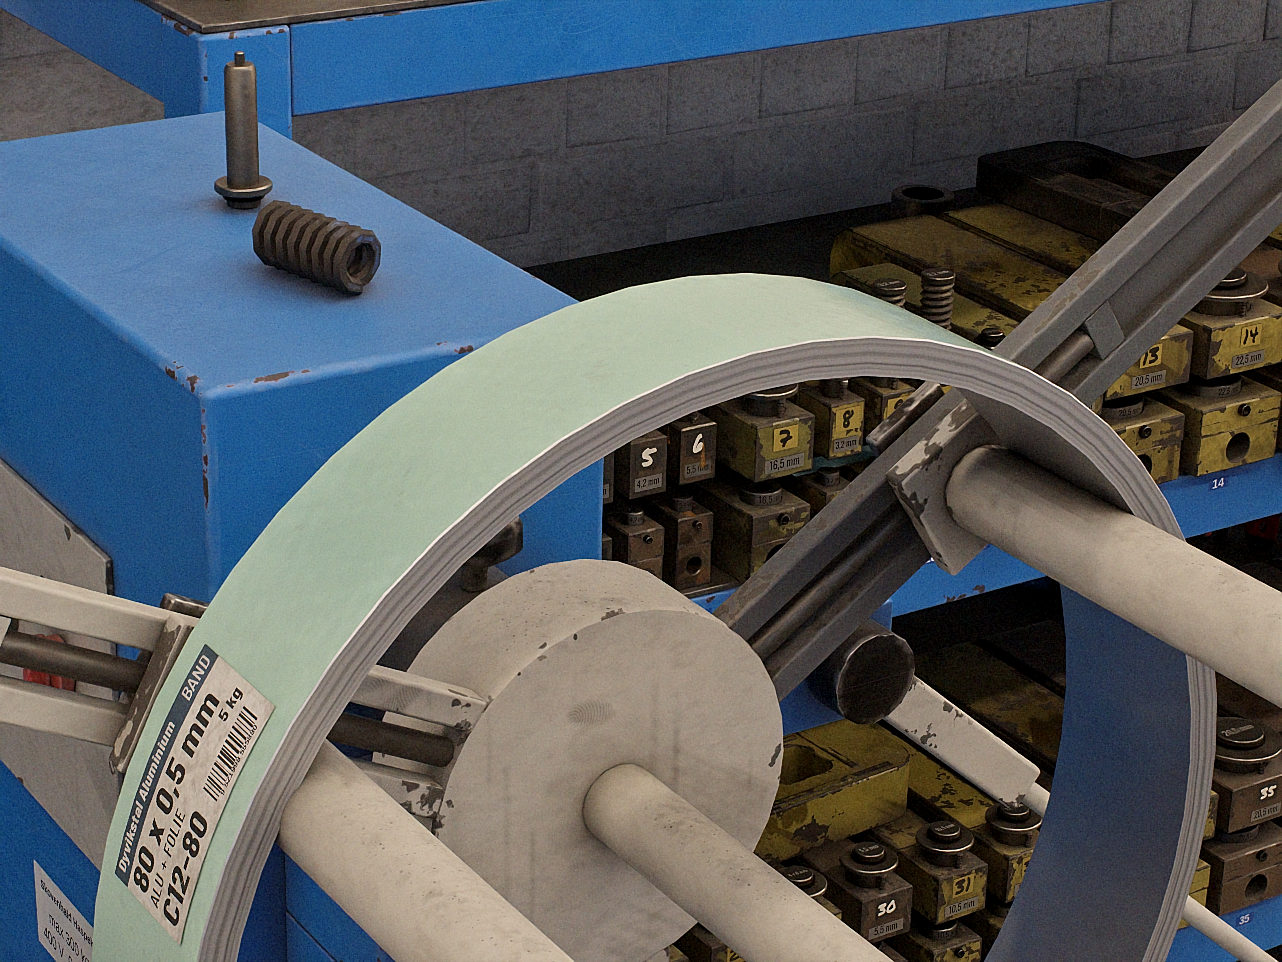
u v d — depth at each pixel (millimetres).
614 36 1881
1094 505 1157
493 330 1292
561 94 2711
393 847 934
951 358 1071
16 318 1396
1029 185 2501
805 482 2130
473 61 1830
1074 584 1153
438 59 1815
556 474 990
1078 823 1289
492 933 887
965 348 1073
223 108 1741
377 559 982
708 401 1015
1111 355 1259
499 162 2700
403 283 1348
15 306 1394
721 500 2099
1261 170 1280
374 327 1292
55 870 1507
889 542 1240
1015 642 2727
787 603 1215
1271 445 2336
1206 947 2542
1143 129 3132
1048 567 1164
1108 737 1267
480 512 978
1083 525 1149
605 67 1885
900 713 1424
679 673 1183
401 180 2649
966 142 2998
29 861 1542
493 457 991
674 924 1230
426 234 1415
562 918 1194
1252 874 2526
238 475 1238
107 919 1035
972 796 2452
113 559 1346
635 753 1185
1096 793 1278
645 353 1024
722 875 1109
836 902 2324
